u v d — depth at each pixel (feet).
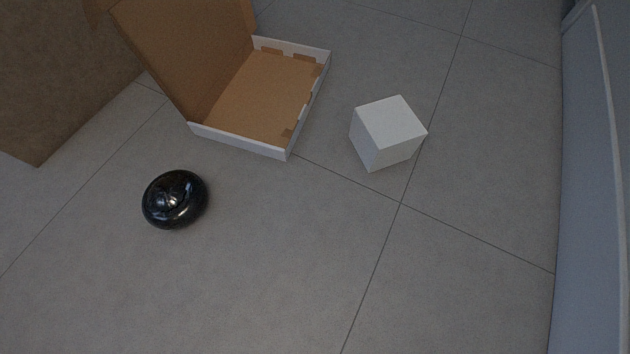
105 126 1.790
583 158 1.437
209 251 1.373
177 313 1.229
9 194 1.538
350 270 1.323
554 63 2.090
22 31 1.269
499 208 1.472
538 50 2.171
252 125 1.769
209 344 1.167
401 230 1.419
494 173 1.583
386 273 1.313
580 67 1.805
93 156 1.669
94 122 1.810
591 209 1.238
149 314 1.226
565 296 1.168
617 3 1.668
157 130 1.765
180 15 1.330
